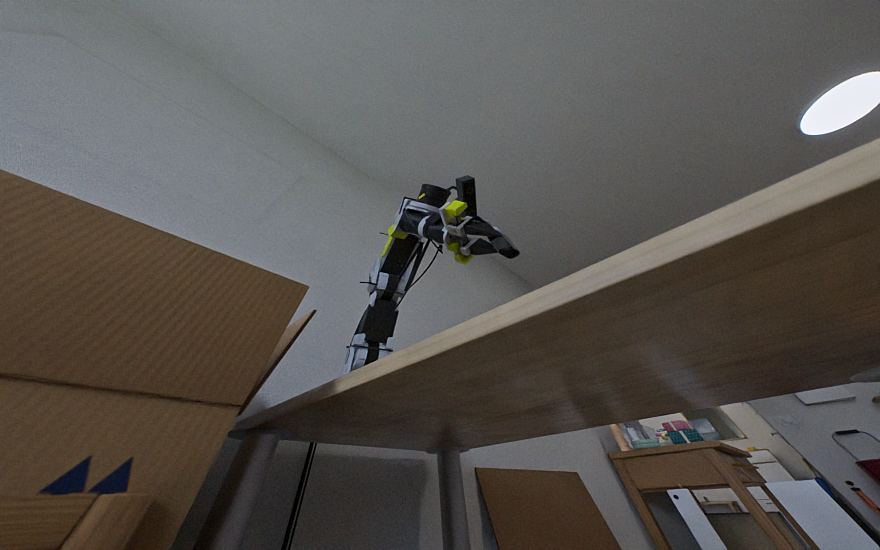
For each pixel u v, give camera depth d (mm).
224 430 216
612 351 249
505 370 274
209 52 1246
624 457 1267
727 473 1057
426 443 570
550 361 261
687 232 159
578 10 1194
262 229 838
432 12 1178
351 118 1482
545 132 1584
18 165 531
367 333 554
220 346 241
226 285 269
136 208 627
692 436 1197
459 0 1154
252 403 525
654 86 1430
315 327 731
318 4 1144
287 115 1457
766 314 209
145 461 180
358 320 850
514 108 1480
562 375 292
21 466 150
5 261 186
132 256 232
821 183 131
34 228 203
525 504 777
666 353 259
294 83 1350
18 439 155
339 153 1624
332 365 689
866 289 188
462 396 333
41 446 158
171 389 207
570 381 308
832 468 2211
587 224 2133
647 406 412
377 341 564
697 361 278
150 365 206
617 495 1165
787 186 140
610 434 1540
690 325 217
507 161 1709
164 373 209
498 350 237
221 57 1262
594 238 2252
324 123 1495
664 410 437
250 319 268
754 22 1251
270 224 875
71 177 579
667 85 1429
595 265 186
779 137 1669
